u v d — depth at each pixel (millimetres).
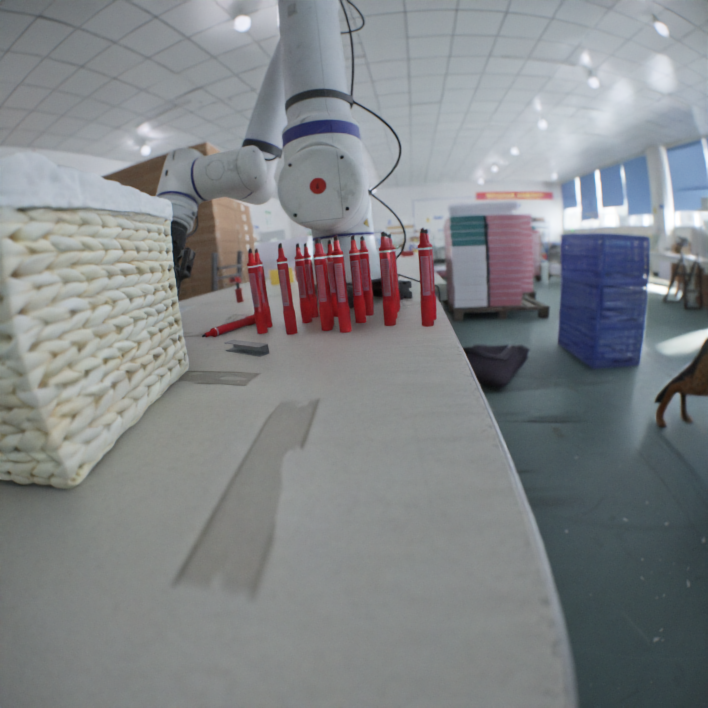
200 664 74
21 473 153
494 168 9663
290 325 508
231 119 5079
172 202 596
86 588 97
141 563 117
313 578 112
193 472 186
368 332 474
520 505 132
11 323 124
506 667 64
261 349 432
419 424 217
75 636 72
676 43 1145
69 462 160
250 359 408
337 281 464
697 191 4233
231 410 269
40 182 129
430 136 7134
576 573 640
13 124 2471
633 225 7627
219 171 587
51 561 107
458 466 169
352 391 283
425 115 5772
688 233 5057
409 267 1815
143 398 261
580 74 3188
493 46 3010
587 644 431
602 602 522
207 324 706
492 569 103
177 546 128
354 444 204
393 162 9608
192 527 141
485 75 3893
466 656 72
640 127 4432
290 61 493
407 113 5666
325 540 131
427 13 2457
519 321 3210
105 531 134
